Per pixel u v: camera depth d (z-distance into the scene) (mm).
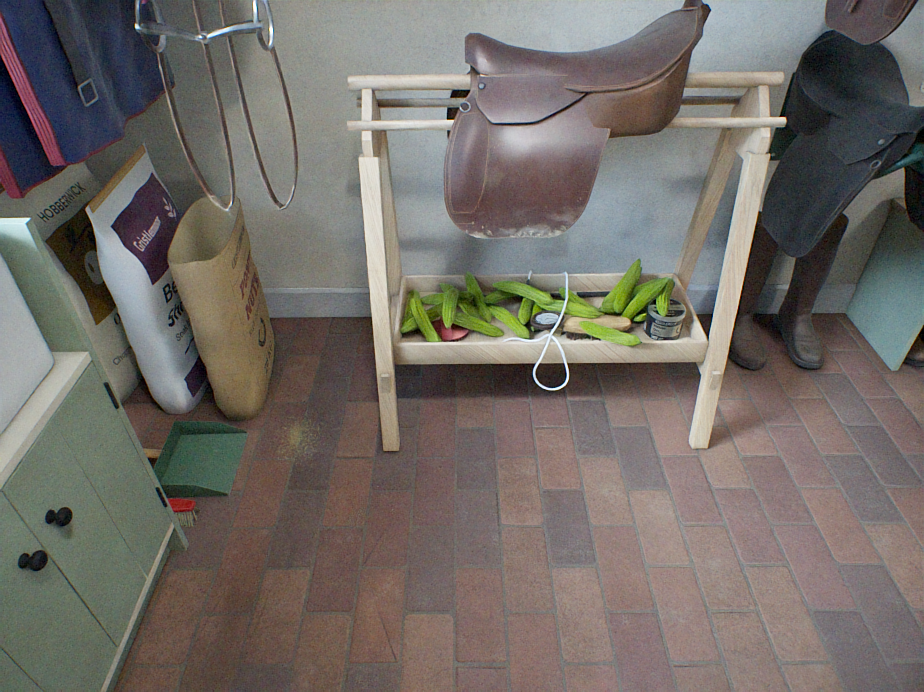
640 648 1372
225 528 1617
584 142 1350
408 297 1898
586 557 1545
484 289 1950
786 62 1784
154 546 1405
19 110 1152
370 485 1722
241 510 1659
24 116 1164
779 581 1492
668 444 1827
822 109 1633
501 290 1848
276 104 1853
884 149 1444
